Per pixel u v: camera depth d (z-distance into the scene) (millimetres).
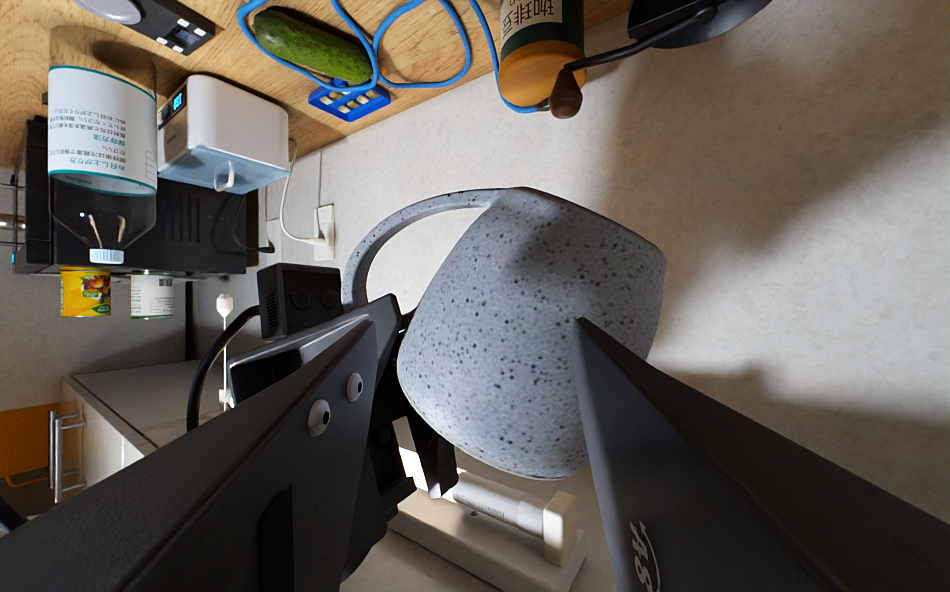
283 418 51
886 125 297
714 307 366
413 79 544
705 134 371
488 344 100
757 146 346
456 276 113
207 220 845
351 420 74
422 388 110
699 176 374
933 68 282
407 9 398
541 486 391
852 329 308
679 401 53
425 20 428
